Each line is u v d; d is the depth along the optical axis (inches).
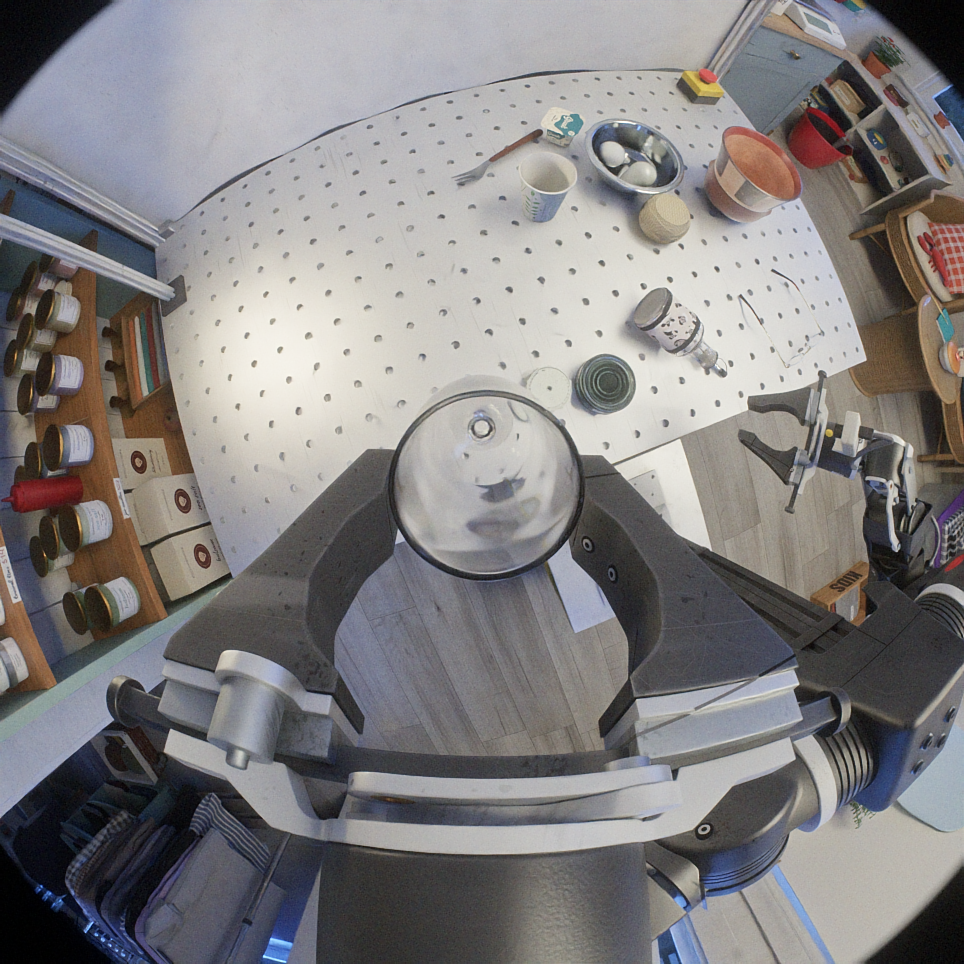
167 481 28.83
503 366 24.05
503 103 21.77
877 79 21.21
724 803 6.58
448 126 21.97
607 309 23.31
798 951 10.79
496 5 13.24
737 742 2.52
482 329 23.39
